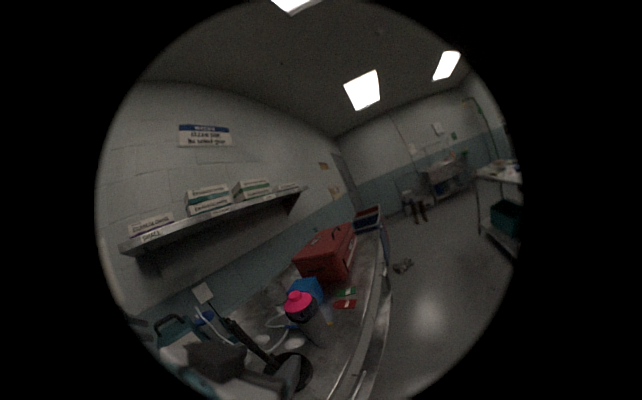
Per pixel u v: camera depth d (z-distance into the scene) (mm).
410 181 3151
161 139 444
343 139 3761
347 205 2615
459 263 890
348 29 555
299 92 1526
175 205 497
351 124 3262
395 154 3179
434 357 277
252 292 690
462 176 2246
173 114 504
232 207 550
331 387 142
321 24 491
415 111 2508
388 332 783
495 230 554
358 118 2998
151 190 388
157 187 420
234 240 733
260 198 698
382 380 345
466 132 1792
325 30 573
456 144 2122
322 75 1293
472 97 1010
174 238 402
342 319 402
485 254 621
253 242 836
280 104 1644
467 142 1873
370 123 3260
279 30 495
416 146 2817
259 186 803
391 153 3227
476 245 836
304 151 1899
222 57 556
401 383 237
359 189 3926
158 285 300
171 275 376
